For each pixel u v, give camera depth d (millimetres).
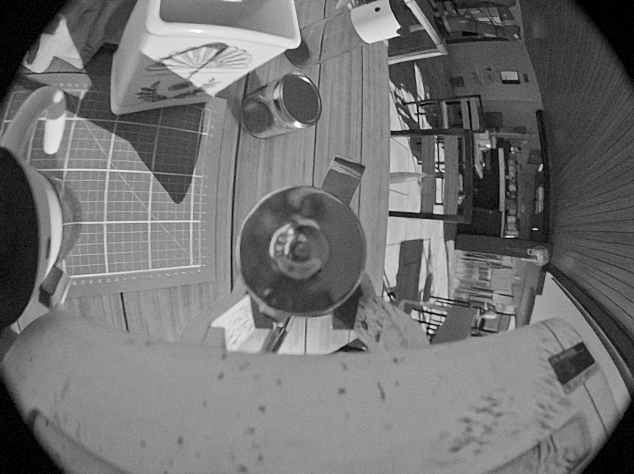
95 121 153
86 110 141
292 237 70
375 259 597
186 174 246
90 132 151
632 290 660
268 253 72
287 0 137
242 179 306
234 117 283
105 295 185
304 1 328
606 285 1131
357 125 490
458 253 5604
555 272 2993
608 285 1089
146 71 119
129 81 121
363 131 509
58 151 127
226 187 290
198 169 256
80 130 142
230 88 270
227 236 299
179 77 154
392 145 2235
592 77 904
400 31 231
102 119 158
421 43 3039
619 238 956
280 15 147
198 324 68
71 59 100
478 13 3047
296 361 53
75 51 96
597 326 1162
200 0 120
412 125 2630
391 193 2278
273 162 341
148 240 220
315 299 71
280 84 228
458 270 5915
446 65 4463
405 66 2469
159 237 230
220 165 280
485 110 4652
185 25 88
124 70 113
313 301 71
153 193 219
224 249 297
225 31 108
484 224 4747
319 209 74
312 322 440
